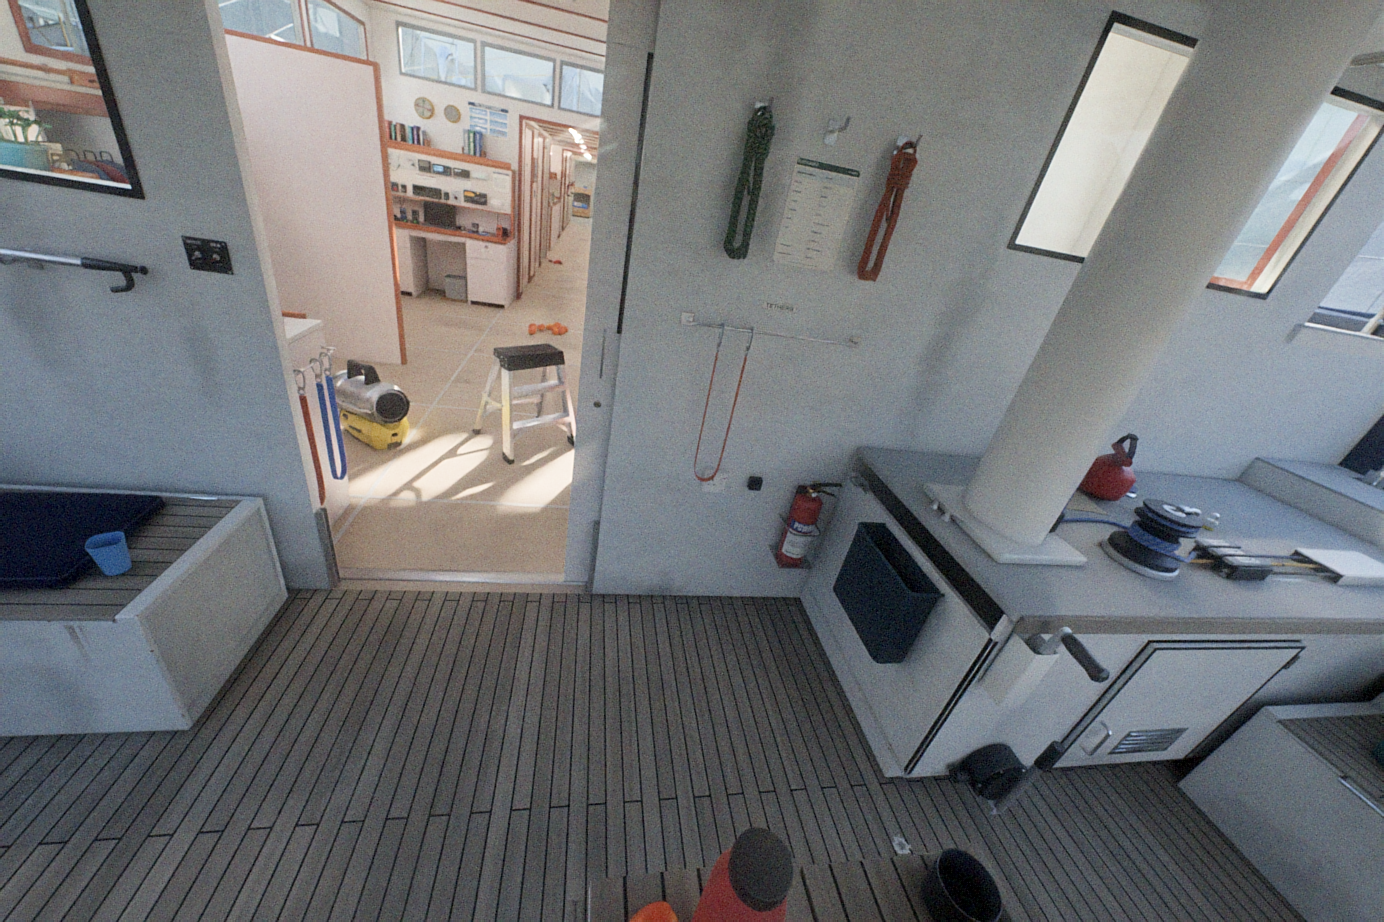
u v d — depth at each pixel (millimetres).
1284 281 1880
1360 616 1464
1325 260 1862
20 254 1227
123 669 1266
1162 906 1434
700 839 1382
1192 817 1693
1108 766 1812
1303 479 2172
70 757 1300
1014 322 1793
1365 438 2365
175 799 1260
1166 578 1448
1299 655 1502
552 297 6836
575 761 1508
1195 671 1457
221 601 1506
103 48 1113
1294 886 1494
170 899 1102
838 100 1375
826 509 2091
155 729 1382
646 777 1502
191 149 1220
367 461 2693
